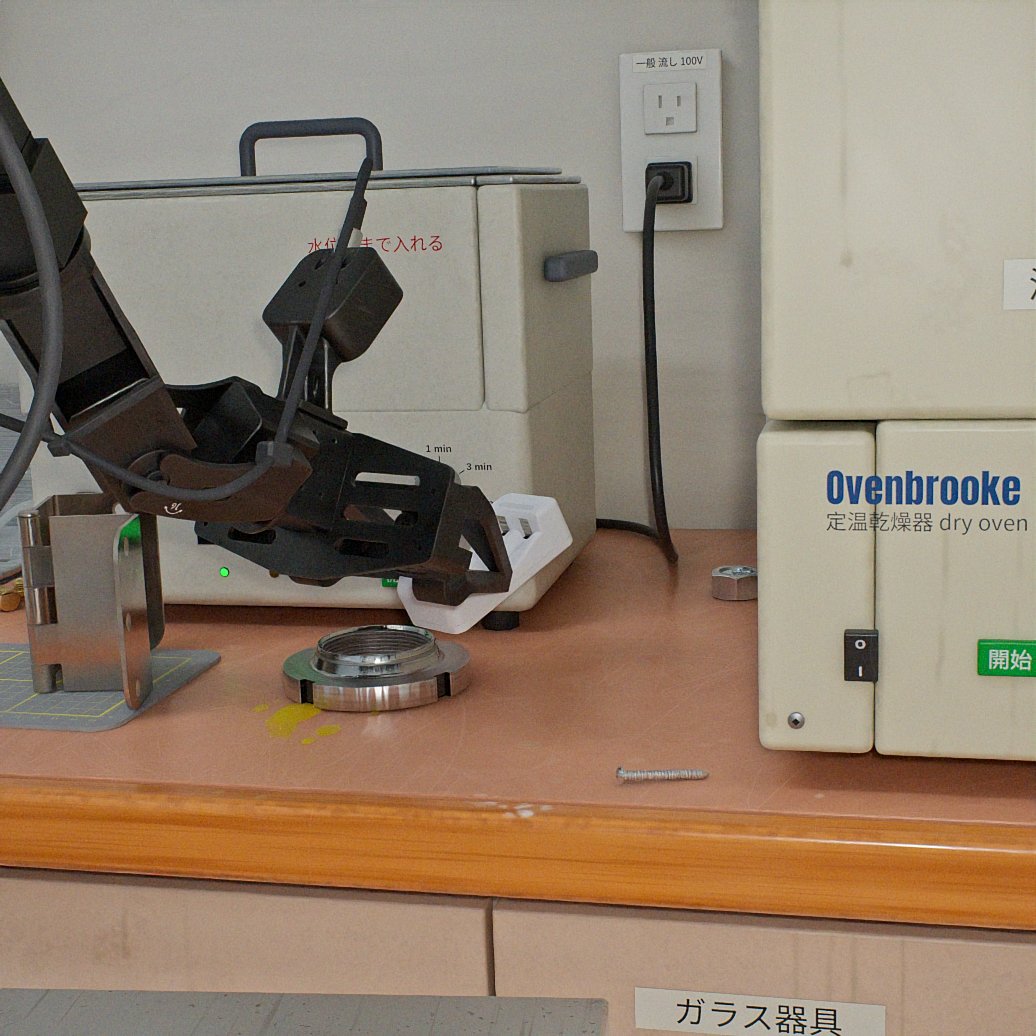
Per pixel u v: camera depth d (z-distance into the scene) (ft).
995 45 1.916
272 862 2.210
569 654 2.851
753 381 3.787
